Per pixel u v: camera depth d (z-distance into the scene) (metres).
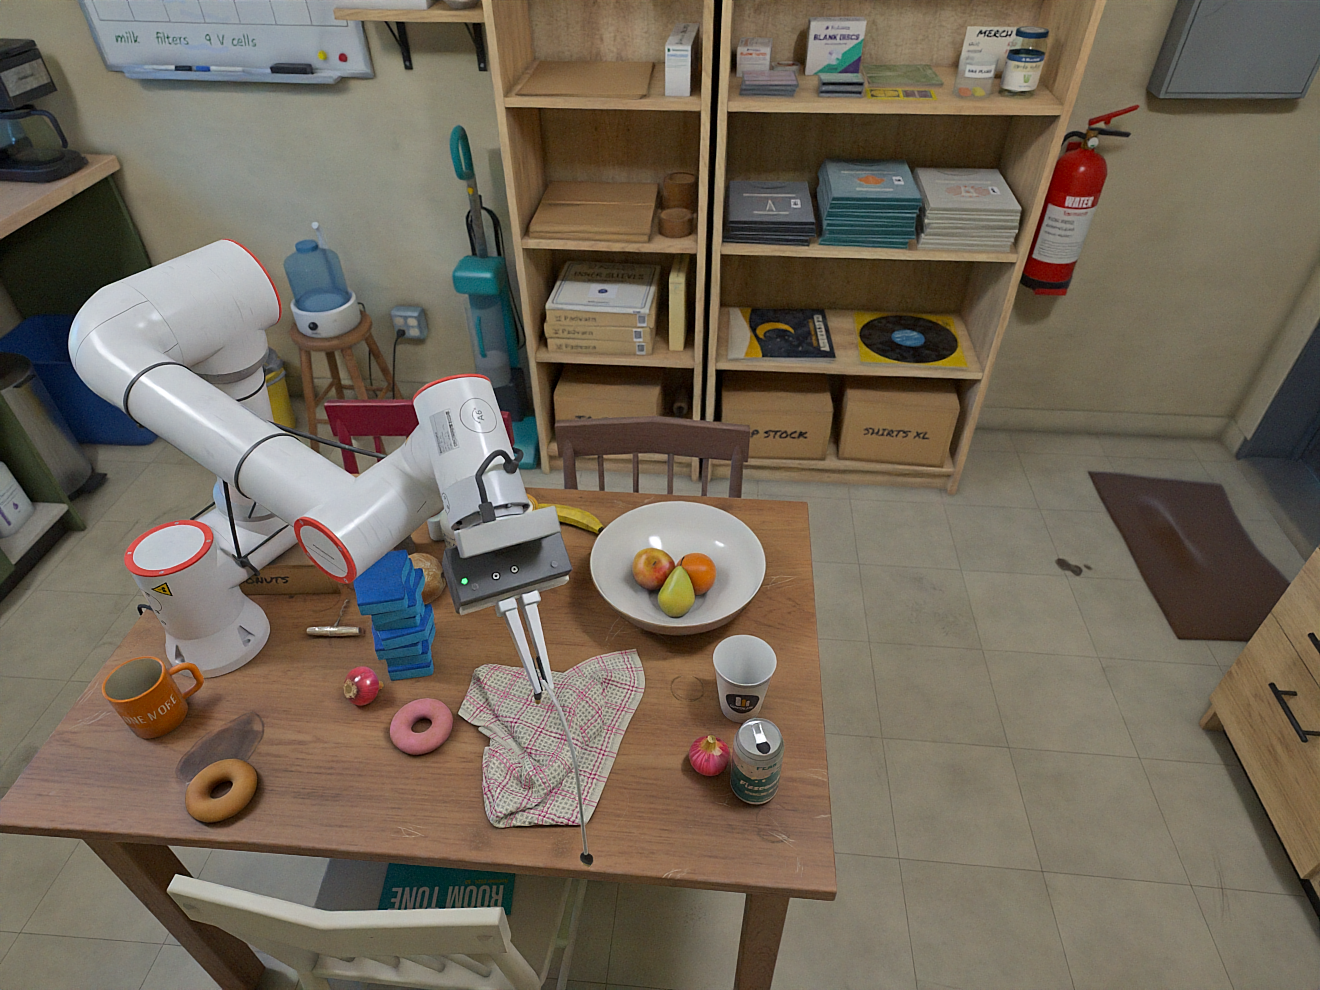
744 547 1.406
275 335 3.065
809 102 2.020
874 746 2.038
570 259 2.732
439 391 0.790
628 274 2.626
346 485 0.818
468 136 2.530
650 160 2.500
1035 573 2.481
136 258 2.867
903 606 2.384
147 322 0.924
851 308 2.756
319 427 3.079
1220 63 2.151
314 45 2.393
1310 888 1.757
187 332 0.957
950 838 1.860
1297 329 2.616
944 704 2.130
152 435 3.000
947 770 1.987
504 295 2.721
